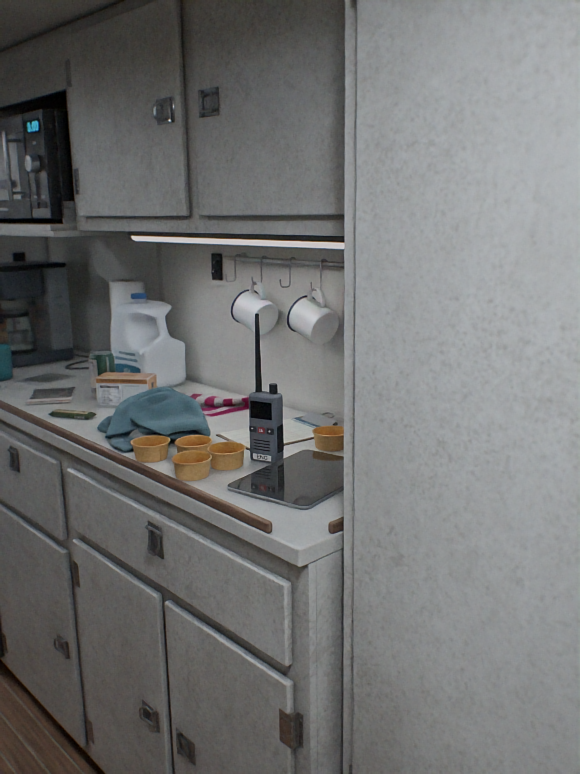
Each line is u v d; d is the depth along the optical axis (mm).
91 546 1632
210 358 2048
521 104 760
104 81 1616
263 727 1216
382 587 1029
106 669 1644
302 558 1072
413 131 864
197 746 1393
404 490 969
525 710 885
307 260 1642
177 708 1427
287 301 1774
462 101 810
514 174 779
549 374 788
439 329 884
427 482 937
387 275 929
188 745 1415
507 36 759
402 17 848
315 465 1389
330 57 1131
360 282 964
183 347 2066
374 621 1053
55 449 1687
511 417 831
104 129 1650
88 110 1687
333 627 1146
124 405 1643
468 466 886
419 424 931
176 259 2089
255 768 1255
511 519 854
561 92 727
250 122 1290
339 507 1213
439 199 853
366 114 910
